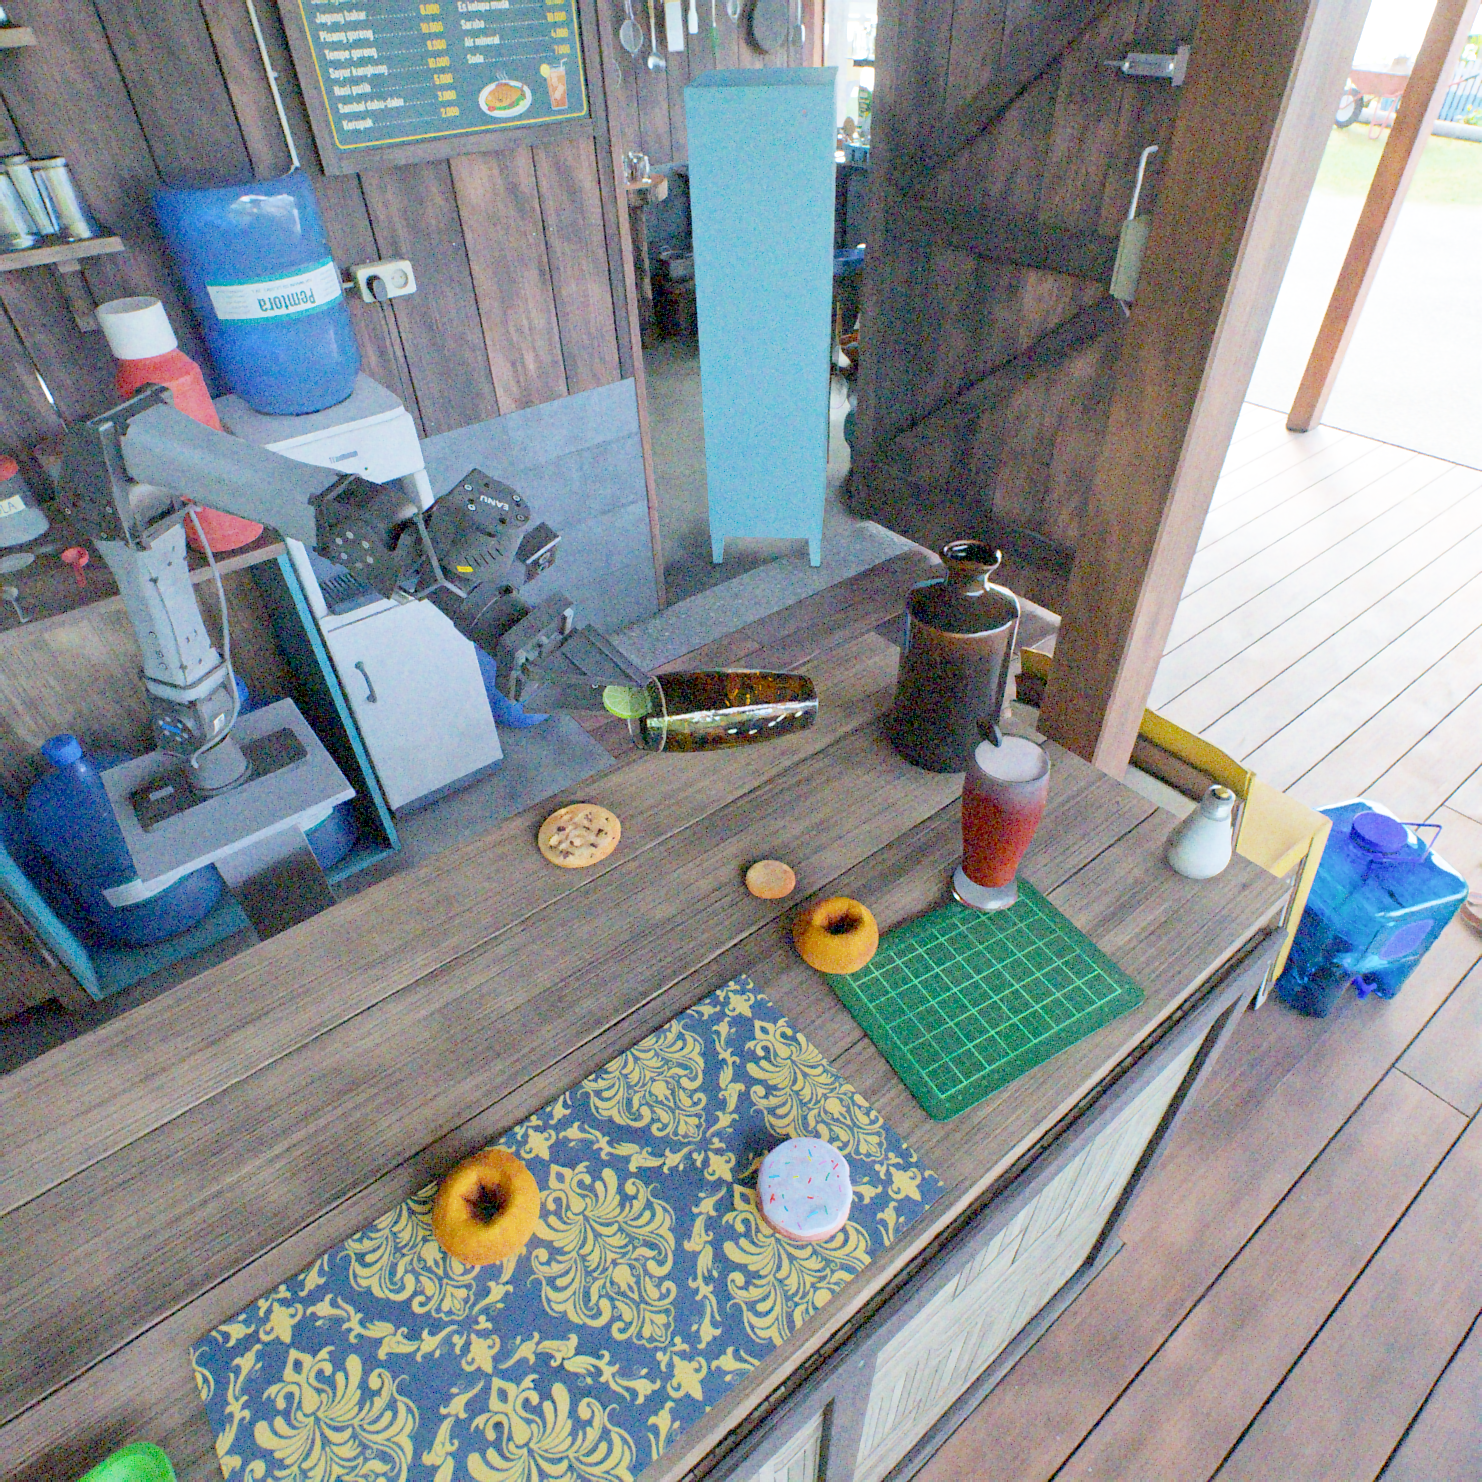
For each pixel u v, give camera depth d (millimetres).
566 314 2344
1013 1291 1103
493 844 1013
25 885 1832
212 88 1708
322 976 890
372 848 2261
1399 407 4082
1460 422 3942
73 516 815
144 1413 627
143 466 777
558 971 886
